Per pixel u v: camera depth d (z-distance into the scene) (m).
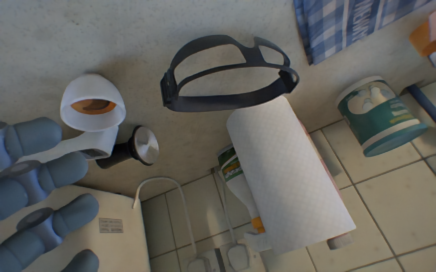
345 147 0.588
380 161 0.554
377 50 0.392
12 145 0.104
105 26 0.224
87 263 0.120
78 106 0.264
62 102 0.236
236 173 0.508
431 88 0.574
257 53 0.256
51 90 0.269
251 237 0.473
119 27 0.229
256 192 0.374
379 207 0.523
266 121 0.384
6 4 0.186
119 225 0.512
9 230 0.315
